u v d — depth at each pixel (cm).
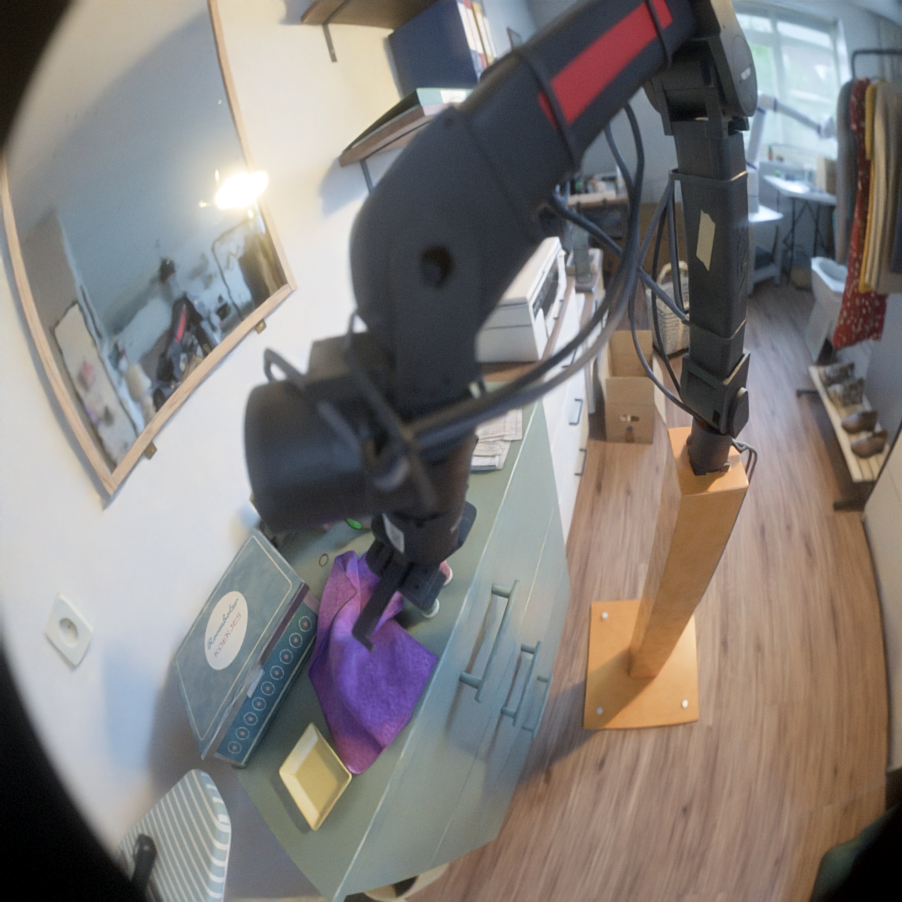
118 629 19.9
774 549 84.2
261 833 30.2
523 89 10.0
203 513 39.4
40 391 11.4
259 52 37.6
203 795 13.7
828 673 43.8
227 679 24.6
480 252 11.5
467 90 66.2
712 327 24.8
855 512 69.1
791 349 144.6
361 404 12.5
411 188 9.6
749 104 12.9
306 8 43.5
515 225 11.7
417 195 9.8
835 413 88.2
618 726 70.4
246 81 37.4
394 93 76.5
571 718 78.0
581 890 37.1
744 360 25.8
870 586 48.2
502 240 11.7
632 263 17.0
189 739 25.7
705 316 25.1
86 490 19.0
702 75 13.3
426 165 9.5
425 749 28.9
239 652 27.5
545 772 67.8
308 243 59.1
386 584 19.8
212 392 42.0
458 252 10.5
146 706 20.1
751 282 188.5
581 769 65.4
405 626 35.8
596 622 97.0
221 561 41.7
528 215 11.7
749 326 173.5
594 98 11.1
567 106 10.9
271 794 19.7
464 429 12.8
